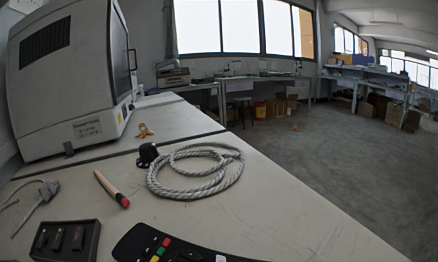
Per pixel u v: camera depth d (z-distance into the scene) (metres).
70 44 0.240
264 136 2.276
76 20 0.222
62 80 0.260
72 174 0.242
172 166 0.268
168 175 0.256
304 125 2.615
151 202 0.197
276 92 3.752
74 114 0.303
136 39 2.186
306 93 4.217
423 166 1.071
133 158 0.310
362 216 0.843
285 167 1.552
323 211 0.166
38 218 0.115
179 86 2.215
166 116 0.603
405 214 0.680
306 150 1.831
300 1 3.178
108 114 0.350
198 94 2.997
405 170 1.136
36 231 0.093
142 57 2.344
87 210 0.165
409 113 2.306
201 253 0.112
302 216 0.166
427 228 0.437
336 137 2.104
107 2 0.249
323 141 2.017
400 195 0.871
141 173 0.261
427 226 0.450
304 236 0.140
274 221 0.165
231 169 0.268
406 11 1.374
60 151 0.303
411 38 2.564
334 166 1.470
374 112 2.903
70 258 0.085
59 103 0.272
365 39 5.107
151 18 2.154
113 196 0.201
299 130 2.419
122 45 0.592
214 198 0.207
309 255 0.118
